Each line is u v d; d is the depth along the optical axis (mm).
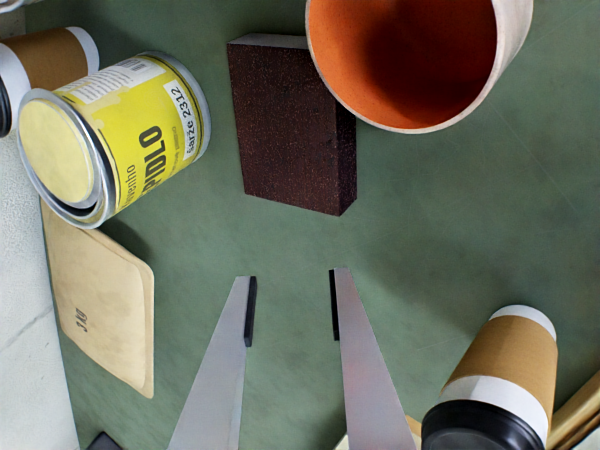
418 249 339
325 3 221
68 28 390
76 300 521
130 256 468
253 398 531
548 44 241
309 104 298
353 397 146
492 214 300
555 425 326
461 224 314
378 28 270
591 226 272
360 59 248
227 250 437
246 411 551
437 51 271
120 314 501
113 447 822
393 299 370
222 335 174
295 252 398
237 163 384
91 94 313
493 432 234
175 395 620
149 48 374
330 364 441
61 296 545
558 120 256
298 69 290
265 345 474
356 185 338
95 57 399
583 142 254
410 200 325
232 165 388
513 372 261
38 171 330
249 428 567
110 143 307
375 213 343
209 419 144
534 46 245
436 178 308
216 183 405
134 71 342
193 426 143
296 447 537
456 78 266
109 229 516
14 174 529
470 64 264
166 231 468
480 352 283
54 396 822
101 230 525
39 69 351
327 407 473
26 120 309
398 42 276
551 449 332
